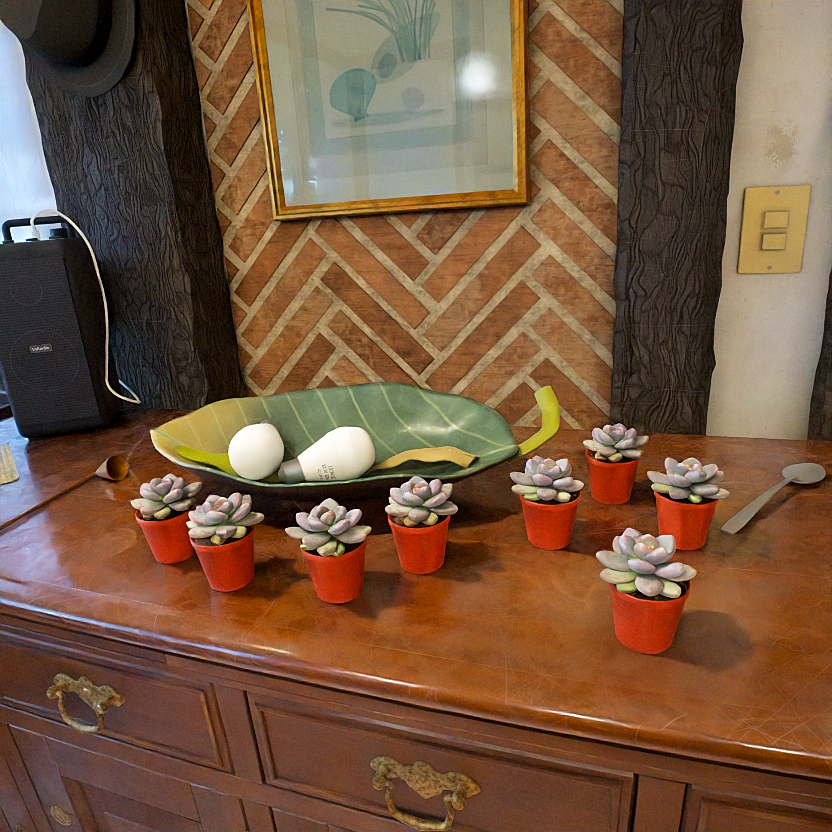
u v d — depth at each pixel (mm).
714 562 499
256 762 514
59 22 837
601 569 502
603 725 356
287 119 992
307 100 971
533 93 877
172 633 459
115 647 523
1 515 670
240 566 500
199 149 1044
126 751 575
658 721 350
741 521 549
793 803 362
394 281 1040
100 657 537
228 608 483
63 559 570
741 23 705
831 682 366
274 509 645
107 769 601
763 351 907
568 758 403
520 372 1027
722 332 917
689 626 427
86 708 573
